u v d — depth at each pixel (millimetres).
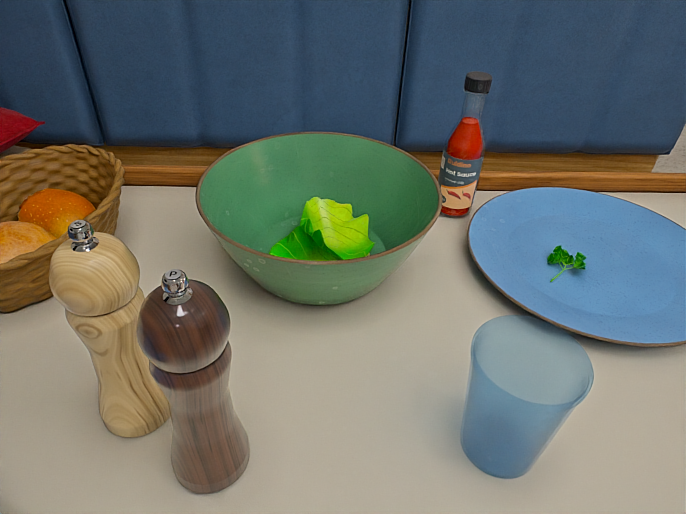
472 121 600
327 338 497
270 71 1170
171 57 1142
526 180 705
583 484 395
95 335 341
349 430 422
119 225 625
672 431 434
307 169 619
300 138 608
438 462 404
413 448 412
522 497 385
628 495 390
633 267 582
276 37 1127
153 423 408
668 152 1359
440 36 1133
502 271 560
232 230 550
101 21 1091
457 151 605
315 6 1088
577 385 466
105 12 1080
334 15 1099
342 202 625
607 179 708
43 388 444
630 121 1266
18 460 395
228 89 1191
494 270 557
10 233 509
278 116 1231
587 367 482
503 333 511
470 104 1233
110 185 609
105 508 369
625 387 466
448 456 408
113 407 391
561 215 658
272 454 404
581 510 380
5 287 476
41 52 1126
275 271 449
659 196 718
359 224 579
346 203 624
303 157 615
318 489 384
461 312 531
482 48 1156
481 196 704
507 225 633
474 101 1229
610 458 412
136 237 608
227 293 541
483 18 1114
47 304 520
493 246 596
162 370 305
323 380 459
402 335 504
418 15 1111
